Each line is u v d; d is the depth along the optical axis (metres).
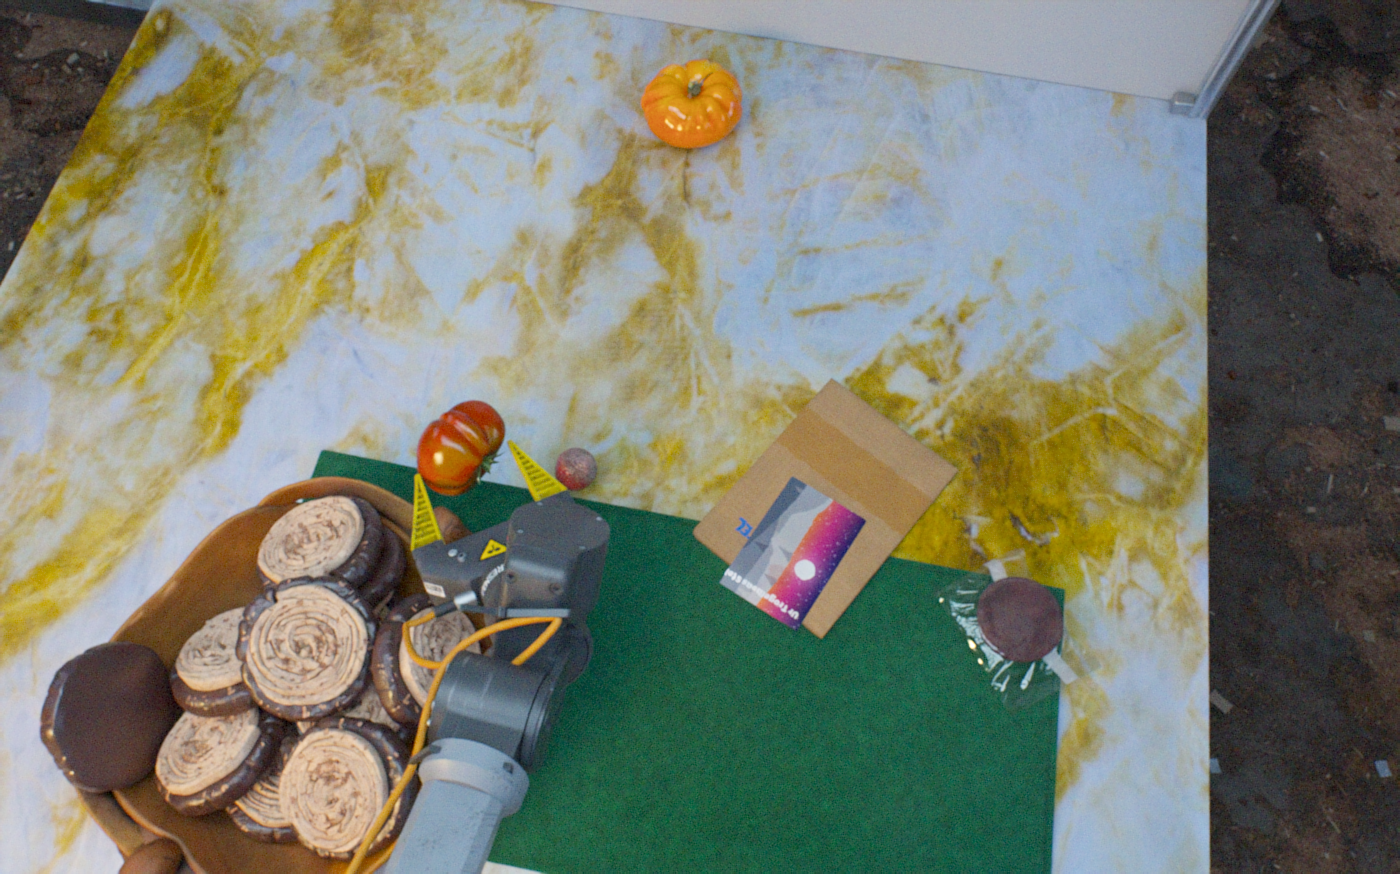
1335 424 2.060
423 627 0.879
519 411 1.088
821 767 0.946
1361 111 2.366
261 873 0.865
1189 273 1.168
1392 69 2.427
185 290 1.141
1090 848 0.926
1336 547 1.957
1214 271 2.198
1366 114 2.362
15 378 1.095
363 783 0.828
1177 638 1.002
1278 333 2.140
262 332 1.121
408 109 1.245
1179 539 1.042
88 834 0.918
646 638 0.991
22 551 1.020
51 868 0.907
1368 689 1.852
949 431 1.086
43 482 1.049
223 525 0.934
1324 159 2.313
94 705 0.846
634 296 1.146
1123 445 1.082
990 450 1.078
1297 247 2.226
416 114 1.242
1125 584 1.023
